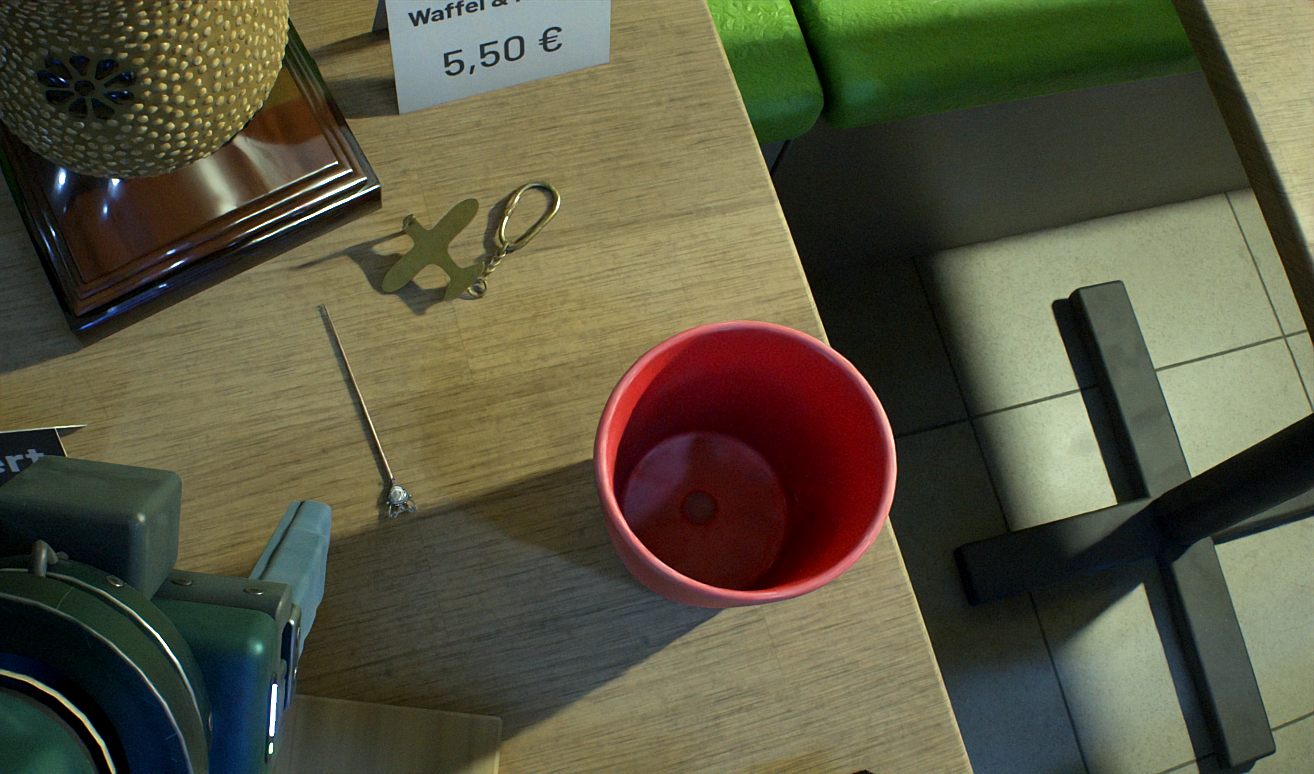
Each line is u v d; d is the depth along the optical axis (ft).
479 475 1.984
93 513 0.854
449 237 2.027
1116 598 4.663
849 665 1.980
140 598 0.841
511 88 2.173
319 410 1.976
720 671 1.951
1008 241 5.008
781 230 2.167
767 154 3.744
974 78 3.425
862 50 3.375
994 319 4.905
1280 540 4.823
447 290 2.030
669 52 2.233
